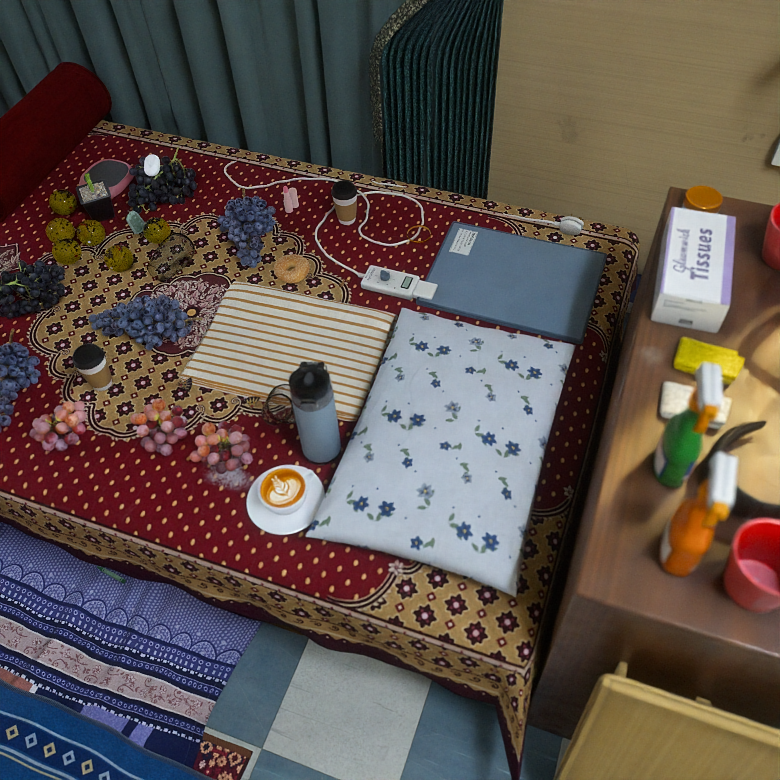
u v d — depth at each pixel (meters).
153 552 1.564
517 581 1.384
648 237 2.224
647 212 2.160
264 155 2.245
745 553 1.092
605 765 1.387
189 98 2.331
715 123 1.898
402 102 2.023
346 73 2.060
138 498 1.580
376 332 1.805
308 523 1.512
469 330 1.690
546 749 1.661
